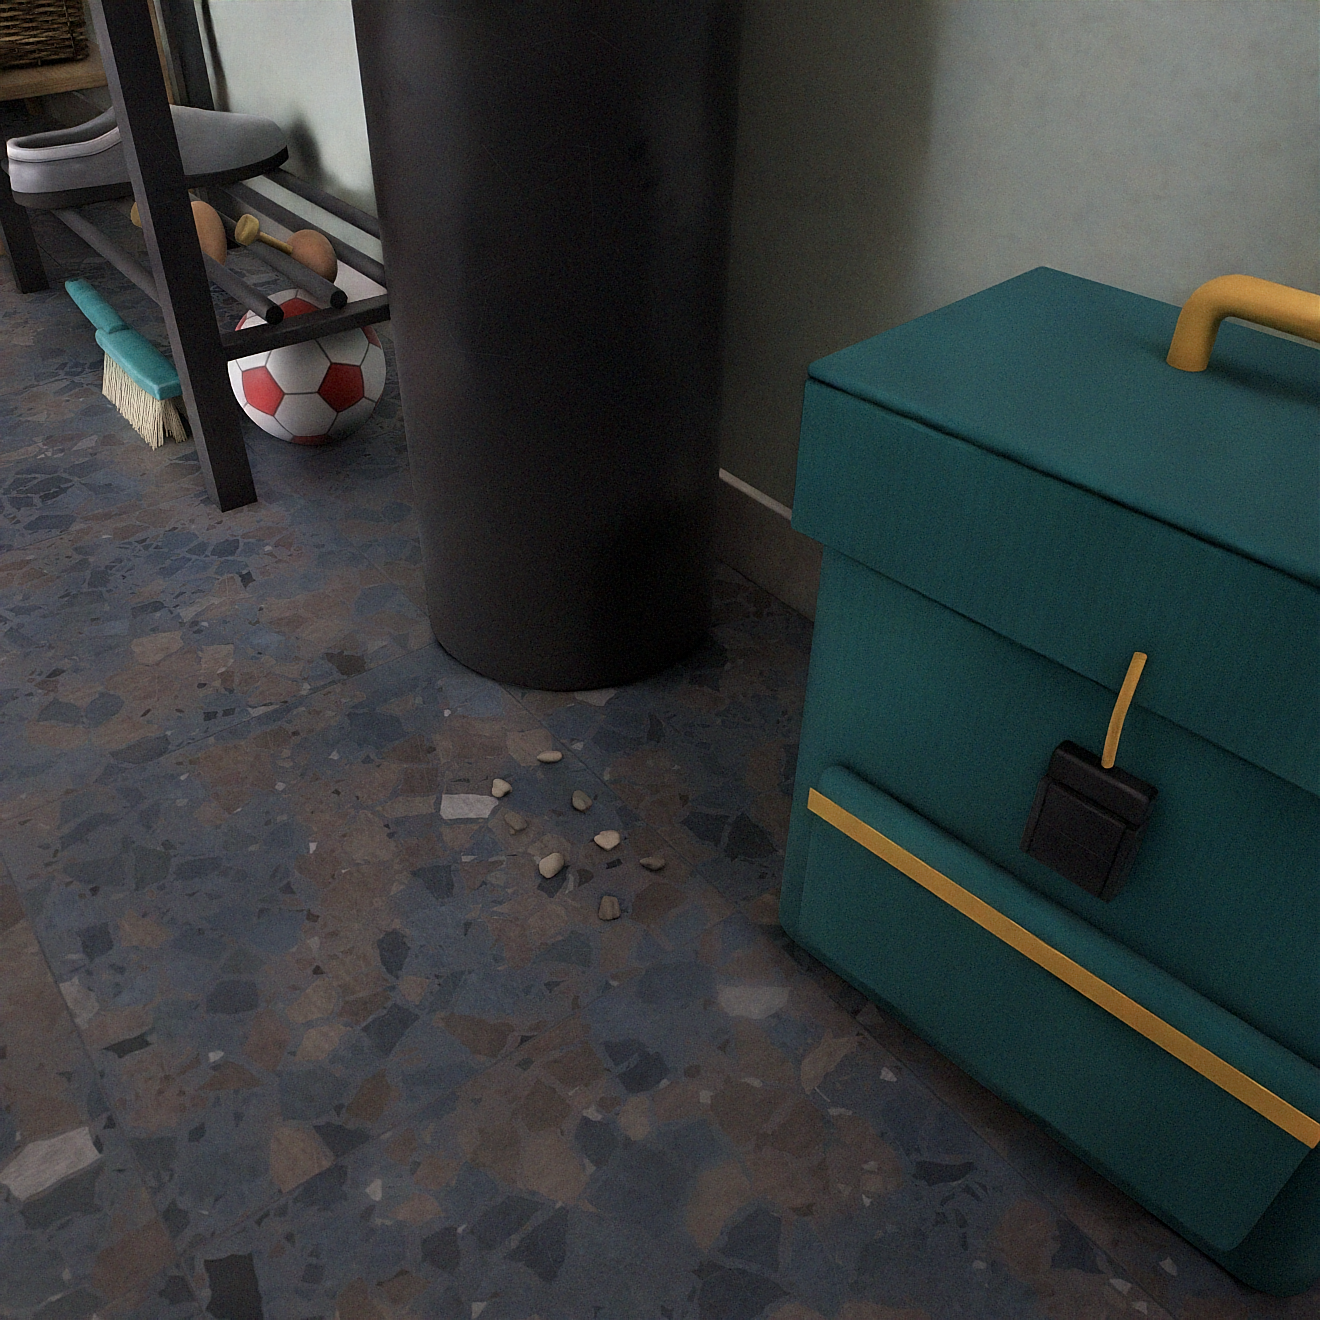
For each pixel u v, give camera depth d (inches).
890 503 15.57
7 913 23.11
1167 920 15.53
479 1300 17.35
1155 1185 17.05
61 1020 21.14
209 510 35.82
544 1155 19.24
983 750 16.71
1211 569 12.56
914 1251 18.01
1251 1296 17.43
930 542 15.35
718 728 27.94
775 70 25.42
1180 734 14.13
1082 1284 17.60
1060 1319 17.18
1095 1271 17.76
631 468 25.35
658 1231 18.24
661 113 21.08
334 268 37.69
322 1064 20.54
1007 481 14.04
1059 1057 17.41
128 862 24.26
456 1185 18.80
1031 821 15.97
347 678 29.29
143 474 37.62
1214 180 18.74
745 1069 20.59
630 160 21.28
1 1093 19.91
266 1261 17.74
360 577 32.94
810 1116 19.87
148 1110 19.74
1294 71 17.11
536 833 25.12
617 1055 20.79
